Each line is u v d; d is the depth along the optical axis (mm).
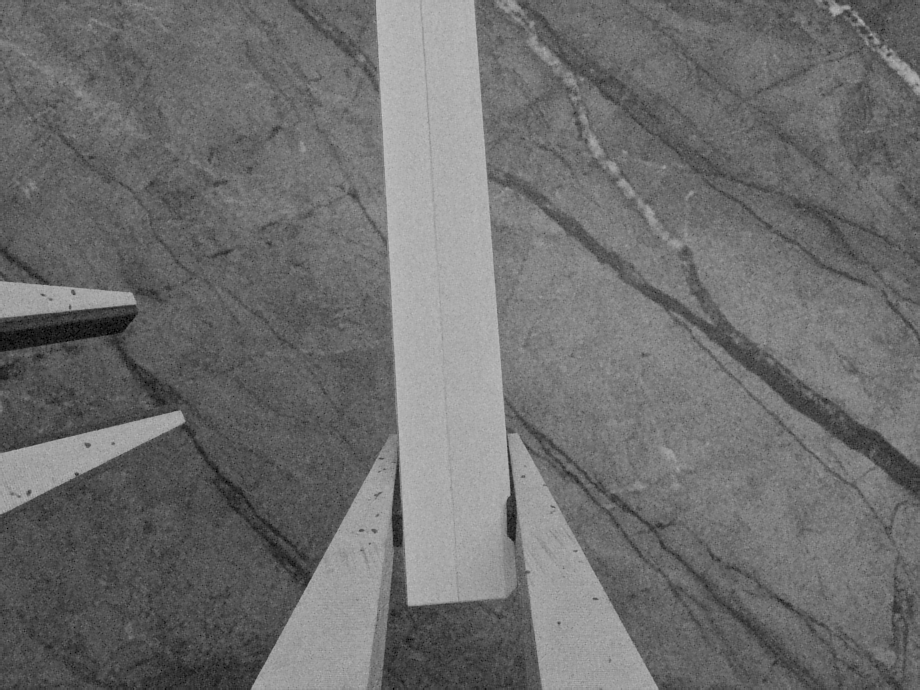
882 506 430
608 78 457
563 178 448
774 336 441
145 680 403
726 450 431
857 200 453
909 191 455
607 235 444
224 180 439
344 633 127
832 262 448
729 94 459
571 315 437
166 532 413
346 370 428
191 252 433
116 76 445
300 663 121
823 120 459
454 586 163
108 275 430
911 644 421
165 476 417
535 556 146
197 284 431
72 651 403
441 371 170
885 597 424
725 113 457
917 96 463
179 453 419
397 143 178
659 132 454
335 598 135
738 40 463
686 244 446
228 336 428
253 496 417
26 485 124
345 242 438
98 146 439
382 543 150
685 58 461
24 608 405
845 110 460
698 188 450
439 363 171
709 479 429
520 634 414
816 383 438
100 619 406
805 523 427
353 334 431
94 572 409
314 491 419
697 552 423
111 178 437
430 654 410
